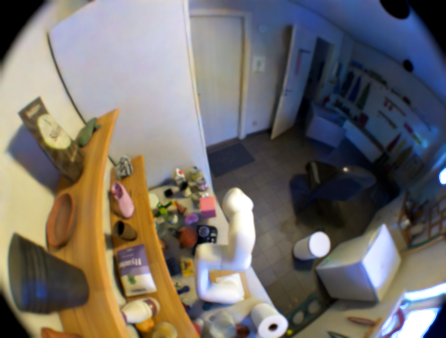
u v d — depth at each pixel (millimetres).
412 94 774
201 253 382
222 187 2045
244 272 677
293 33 1060
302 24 1106
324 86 2326
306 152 2443
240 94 1942
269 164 2276
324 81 2229
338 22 905
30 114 78
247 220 410
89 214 194
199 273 381
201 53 1261
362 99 2063
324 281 1153
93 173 252
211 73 1524
